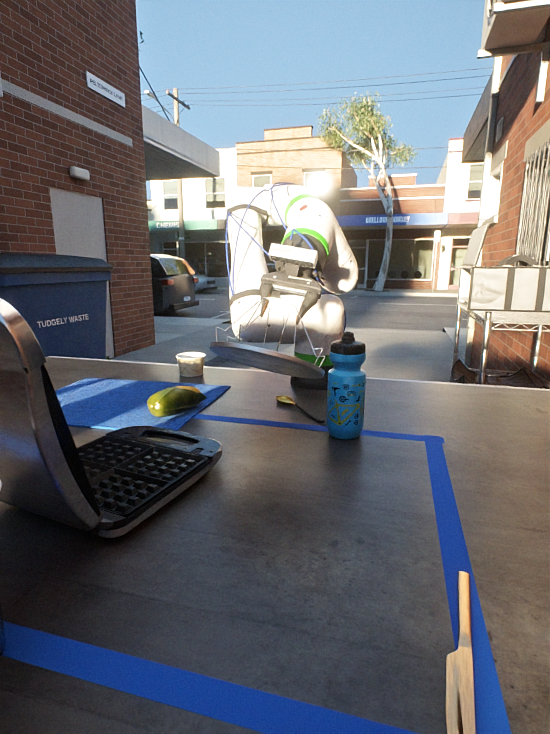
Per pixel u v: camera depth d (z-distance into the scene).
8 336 0.394
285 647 0.397
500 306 2.258
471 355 5.372
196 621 0.426
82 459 0.701
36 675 0.370
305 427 0.932
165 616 0.432
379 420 0.975
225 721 0.332
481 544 0.544
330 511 0.616
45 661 0.382
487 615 0.434
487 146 4.859
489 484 0.692
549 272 2.169
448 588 0.469
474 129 6.472
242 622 0.425
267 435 0.889
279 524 0.585
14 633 0.411
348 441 0.859
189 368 1.344
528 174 3.230
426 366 5.589
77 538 0.554
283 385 1.256
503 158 4.244
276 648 0.396
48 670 0.374
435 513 0.611
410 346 6.951
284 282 0.875
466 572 0.483
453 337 7.816
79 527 0.525
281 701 0.348
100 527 0.533
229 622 0.425
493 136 4.825
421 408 1.057
